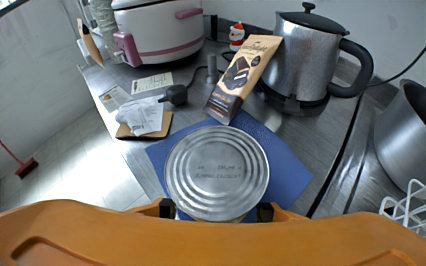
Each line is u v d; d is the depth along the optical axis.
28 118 1.067
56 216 0.052
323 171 0.210
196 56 0.451
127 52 0.354
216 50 0.473
